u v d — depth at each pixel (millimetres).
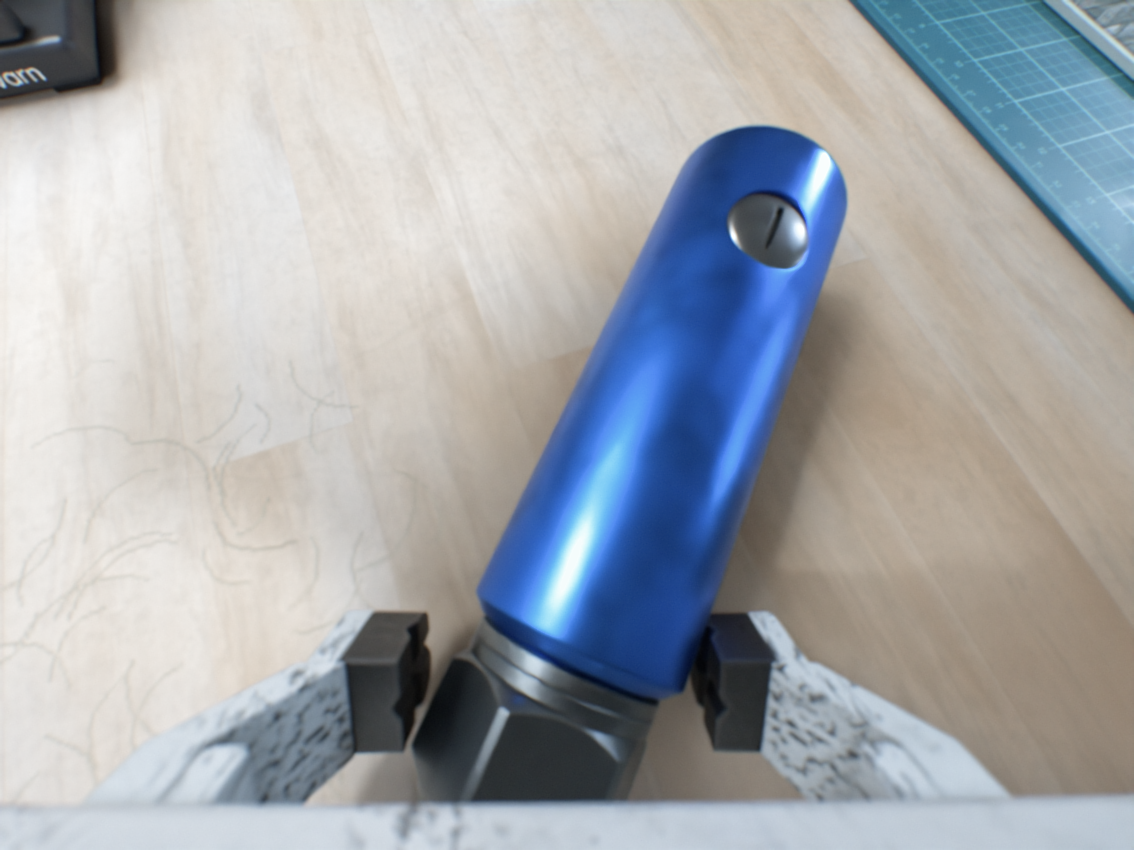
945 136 179
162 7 183
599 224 155
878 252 158
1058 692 113
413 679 88
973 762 58
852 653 113
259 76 172
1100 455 135
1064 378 144
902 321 148
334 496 120
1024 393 141
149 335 133
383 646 80
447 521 119
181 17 181
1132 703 113
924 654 114
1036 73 191
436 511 120
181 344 133
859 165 171
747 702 79
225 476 120
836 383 139
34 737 99
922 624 117
